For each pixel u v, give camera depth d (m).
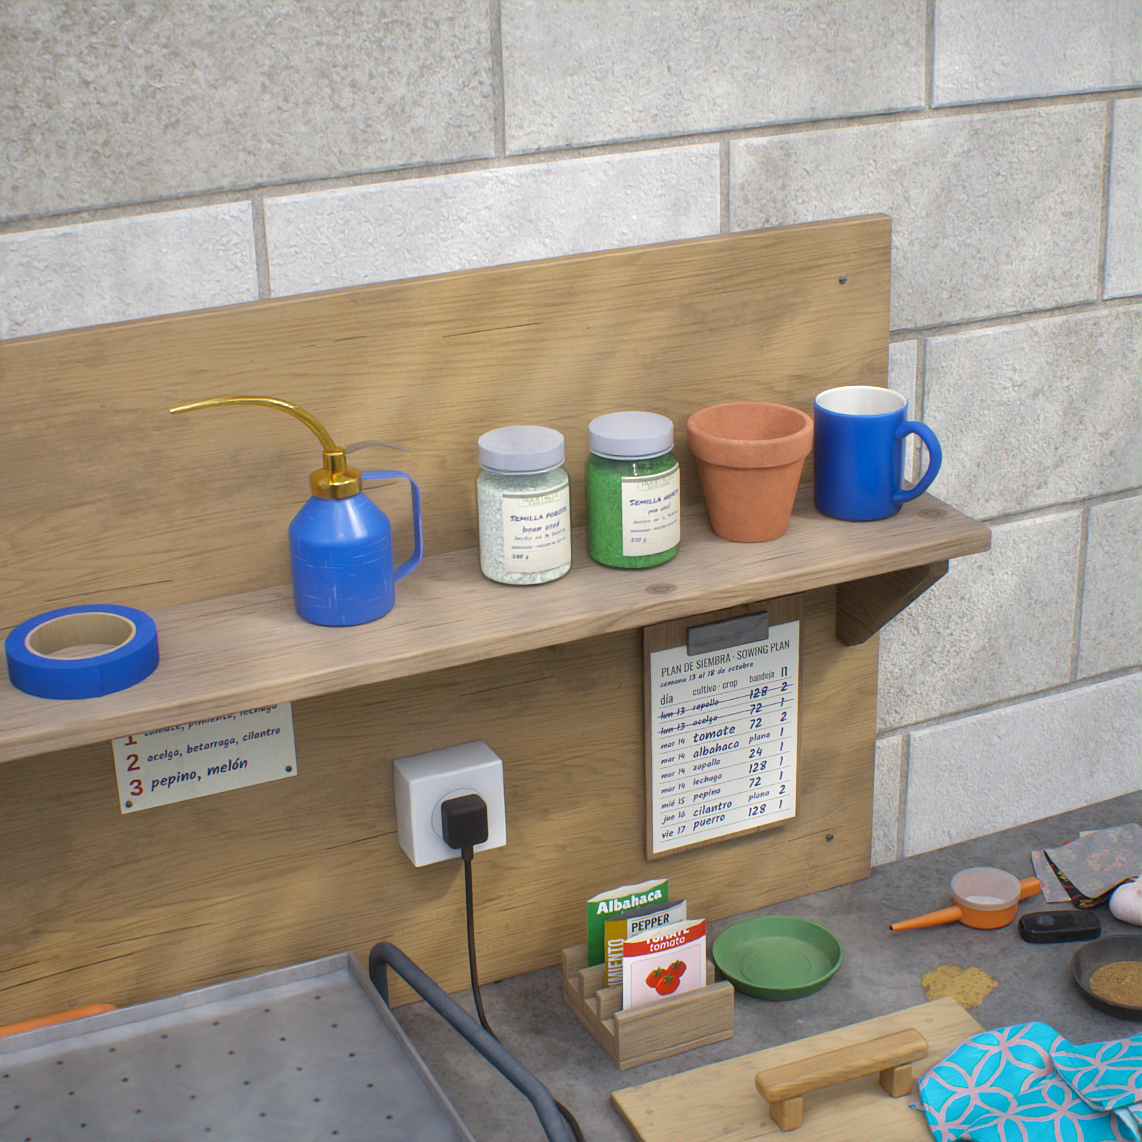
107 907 1.700
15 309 1.518
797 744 1.921
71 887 1.680
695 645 1.825
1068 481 1.994
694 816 1.900
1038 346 1.920
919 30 1.748
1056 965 1.885
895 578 1.791
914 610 1.969
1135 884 1.932
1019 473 1.965
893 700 1.998
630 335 1.713
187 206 1.549
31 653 1.495
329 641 1.560
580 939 1.915
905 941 1.932
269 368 1.593
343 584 1.566
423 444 1.670
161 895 1.717
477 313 1.649
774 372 1.783
